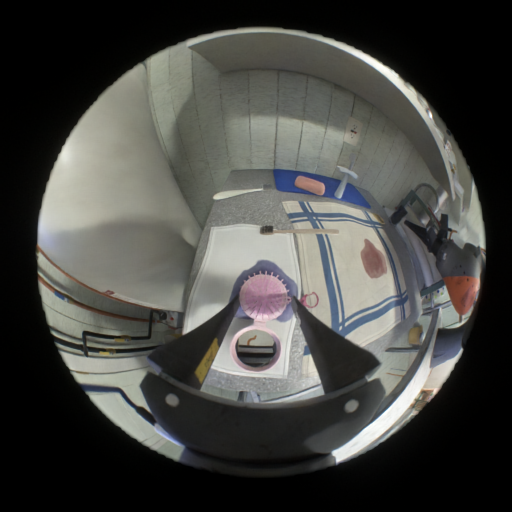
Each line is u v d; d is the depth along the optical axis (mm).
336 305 152
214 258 194
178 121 159
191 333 62
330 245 208
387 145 140
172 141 222
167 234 216
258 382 97
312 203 272
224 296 163
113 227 82
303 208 260
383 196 375
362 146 212
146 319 401
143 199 128
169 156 275
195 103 118
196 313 147
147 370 229
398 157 147
